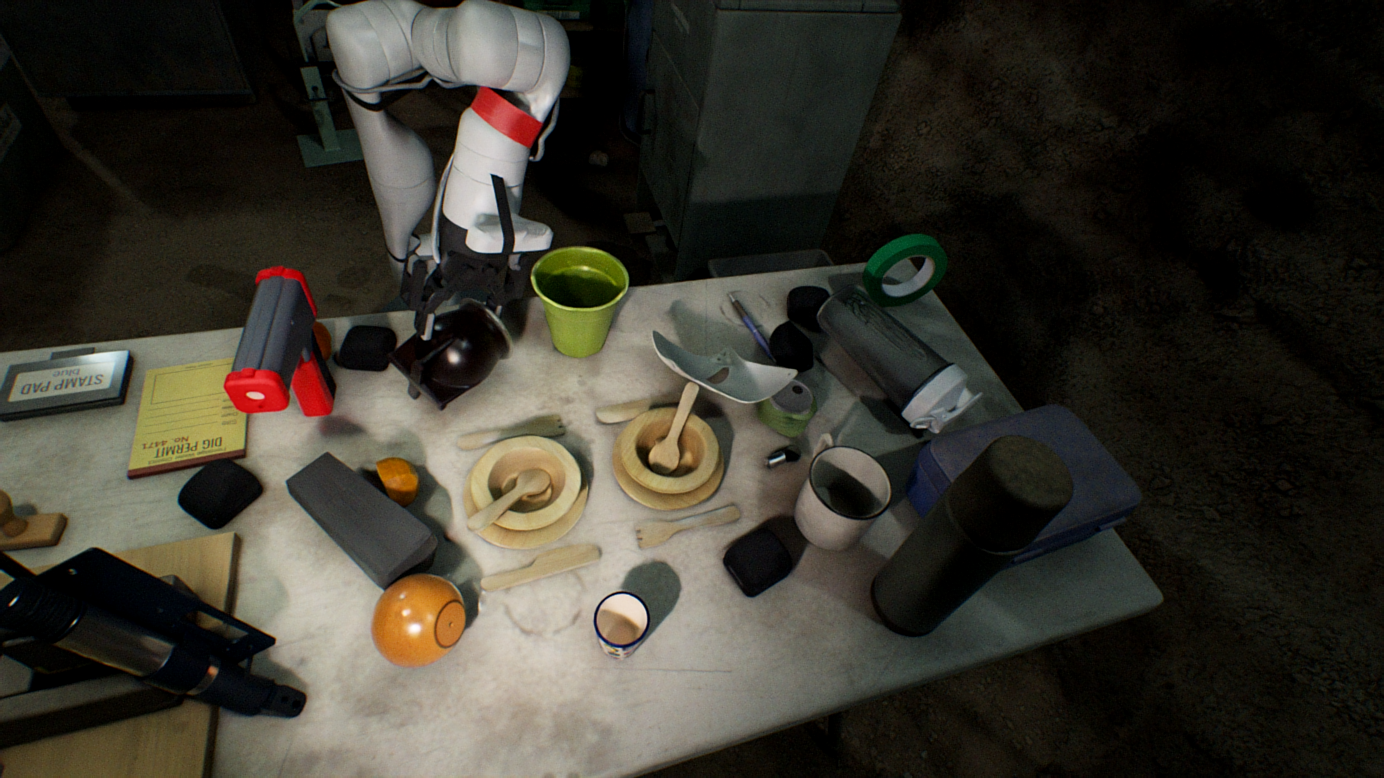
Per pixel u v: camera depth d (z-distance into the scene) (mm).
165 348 800
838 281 1051
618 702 610
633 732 596
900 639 684
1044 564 764
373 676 598
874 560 739
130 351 791
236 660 542
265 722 564
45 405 712
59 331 1686
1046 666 1454
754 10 1371
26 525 626
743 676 640
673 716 608
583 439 793
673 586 689
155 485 687
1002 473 506
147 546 646
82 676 525
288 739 558
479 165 637
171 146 2231
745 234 1831
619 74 2757
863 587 716
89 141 2192
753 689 633
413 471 689
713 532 736
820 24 1431
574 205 2311
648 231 2025
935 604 624
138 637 472
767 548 689
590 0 2471
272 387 594
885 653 672
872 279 970
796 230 1876
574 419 811
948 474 719
